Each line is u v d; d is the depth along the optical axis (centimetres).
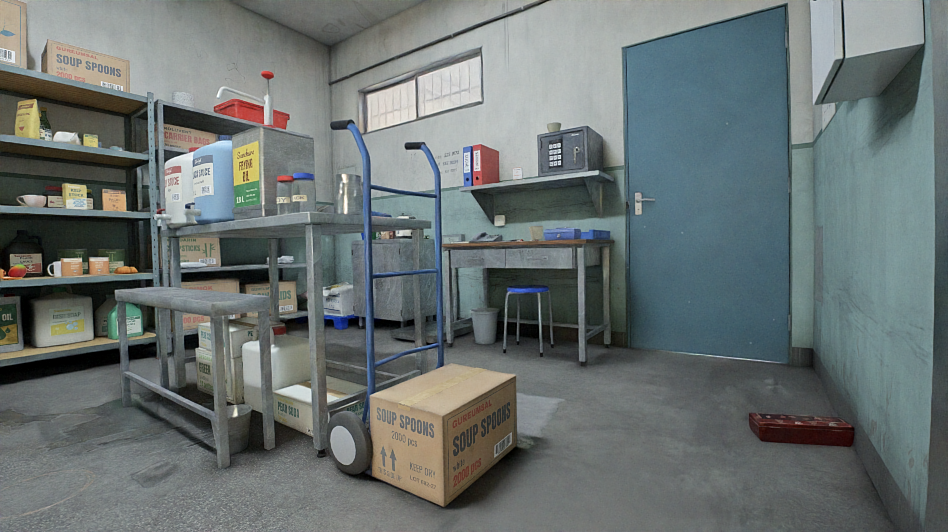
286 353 178.8
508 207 333.3
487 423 127.5
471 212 353.9
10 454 140.8
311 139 170.4
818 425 138.4
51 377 234.8
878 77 97.1
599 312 294.5
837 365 164.5
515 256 263.4
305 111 429.1
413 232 182.1
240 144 160.9
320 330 139.1
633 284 280.5
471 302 357.2
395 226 165.5
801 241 227.8
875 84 101.5
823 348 195.4
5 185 248.9
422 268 182.8
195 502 114.0
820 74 105.1
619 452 139.1
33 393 206.5
